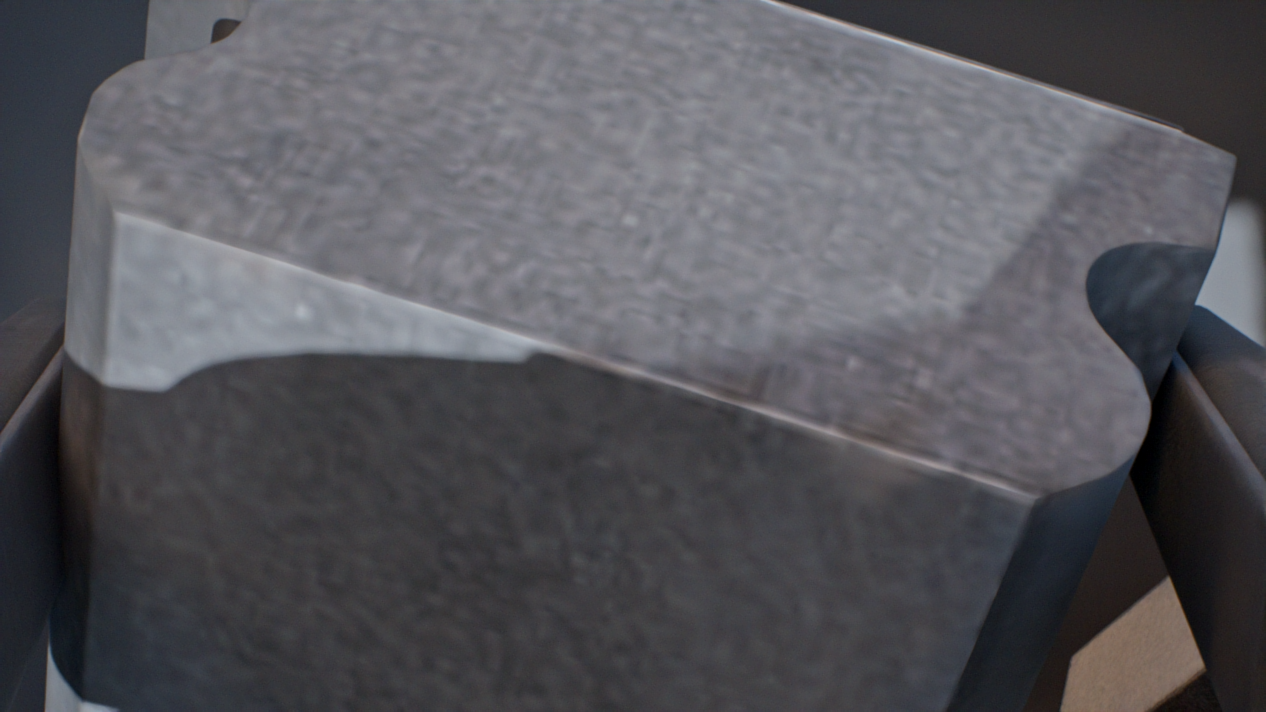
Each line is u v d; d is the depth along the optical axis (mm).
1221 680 147
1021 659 147
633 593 147
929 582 141
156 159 142
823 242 147
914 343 142
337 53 152
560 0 160
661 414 138
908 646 144
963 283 147
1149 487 168
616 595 147
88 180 141
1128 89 355
